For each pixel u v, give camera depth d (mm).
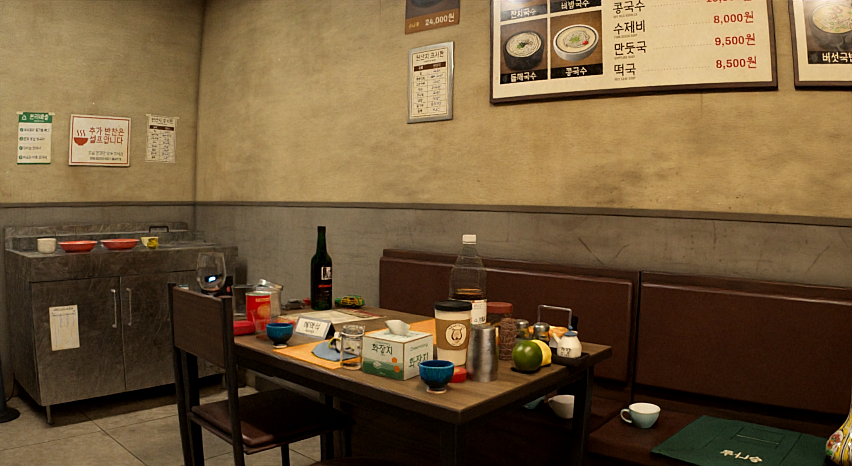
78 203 3234
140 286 2953
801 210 1669
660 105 1946
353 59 2861
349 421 1835
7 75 2810
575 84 2119
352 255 2912
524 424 1842
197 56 3772
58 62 3045
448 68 2493
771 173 1724
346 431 1828
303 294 3163
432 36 2549
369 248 2837
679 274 1884
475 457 2002
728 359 1750
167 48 3595
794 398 1614
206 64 3741
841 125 1567
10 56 2806
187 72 3729
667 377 1880
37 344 2526
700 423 1759
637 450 1608
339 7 2913
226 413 1779
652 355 1912
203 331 1611
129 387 2918
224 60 3598
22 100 2903
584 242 2152
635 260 2032
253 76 3395
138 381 2958
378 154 2779
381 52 2742
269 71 3294
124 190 3468
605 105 2074
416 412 1203
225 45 3590
